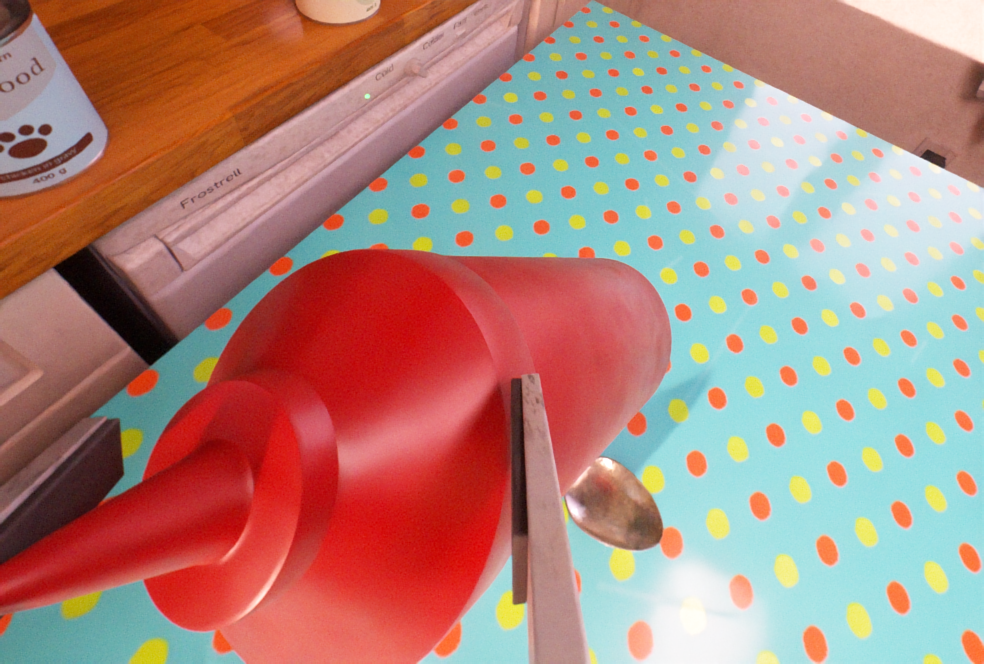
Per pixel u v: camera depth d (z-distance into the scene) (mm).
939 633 349
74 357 397
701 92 716
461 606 93
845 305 519
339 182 598
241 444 86
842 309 515
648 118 654
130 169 349
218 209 458
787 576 353
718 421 414
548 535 68
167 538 73
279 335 105
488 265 147
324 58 461
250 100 411
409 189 505
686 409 416
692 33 1486
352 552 87
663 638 318
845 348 485
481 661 295
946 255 597
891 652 336
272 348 102
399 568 89
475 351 105
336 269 117
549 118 616
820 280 534
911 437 439
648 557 344
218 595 80
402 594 90
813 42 1338
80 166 336
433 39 622
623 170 583
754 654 322
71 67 396
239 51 445
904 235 605
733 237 549
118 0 457
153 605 284
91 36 422
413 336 104
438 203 501
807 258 550
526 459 80
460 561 93
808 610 343
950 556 382
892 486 408
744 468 394
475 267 139
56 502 74
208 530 78
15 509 70
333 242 451
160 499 75
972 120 1263
